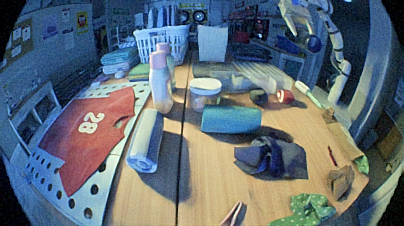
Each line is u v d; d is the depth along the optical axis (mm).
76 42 1486
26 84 473
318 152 306
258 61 1097
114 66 801
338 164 248
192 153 330
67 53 1318
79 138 298
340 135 325
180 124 417
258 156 282
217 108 364
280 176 255
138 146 247
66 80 1428
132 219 173
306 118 452
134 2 3919
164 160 307
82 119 365
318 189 207
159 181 259
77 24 1329
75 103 465
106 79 707
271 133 377
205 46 905
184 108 525
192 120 434
